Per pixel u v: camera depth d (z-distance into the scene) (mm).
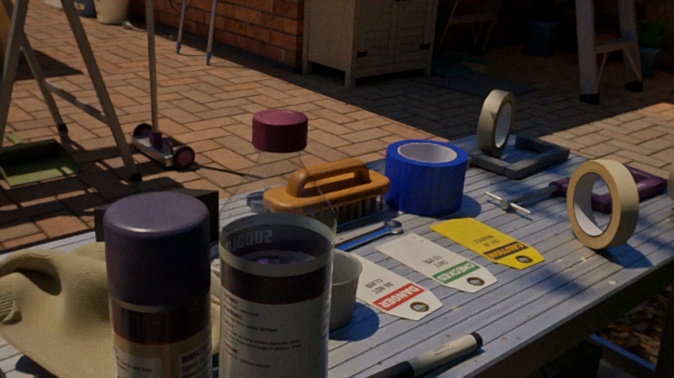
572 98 3678
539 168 1127
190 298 433
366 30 3560
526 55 4729
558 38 4975
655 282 853
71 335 622
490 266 819
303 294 480
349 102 3363
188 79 3609
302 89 3545
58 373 584
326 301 504
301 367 504
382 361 636
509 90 3742
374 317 704
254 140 465
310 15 3731
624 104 3620
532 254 848
